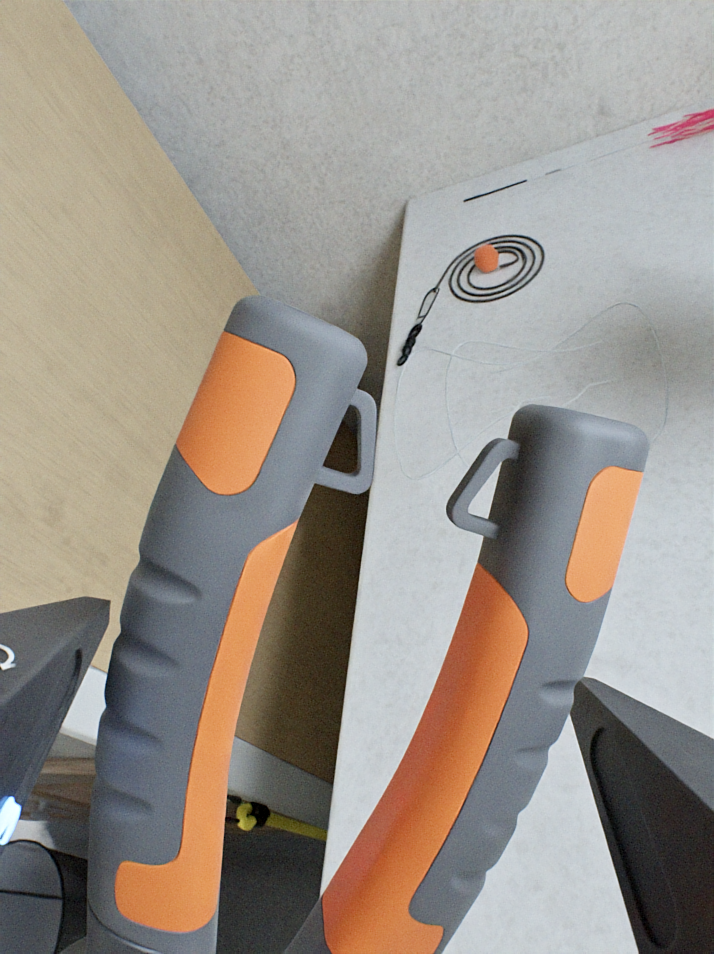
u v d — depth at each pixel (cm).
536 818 32.3
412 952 9.2
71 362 50.2
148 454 56.6
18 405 45.1
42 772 85.4
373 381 99.3
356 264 82.1
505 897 30.9
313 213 76.8
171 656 8.2
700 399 42.9
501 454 9.0
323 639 81.0
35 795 105.7
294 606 75.7
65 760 85.0
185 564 8.1
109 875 8.7
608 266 54.1
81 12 61.7
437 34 60.4
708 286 48.5
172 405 60.7
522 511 8.8
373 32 60.7
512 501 9.0
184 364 63.4
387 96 65.3
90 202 54.8
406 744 37.1
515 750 9.0
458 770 9.0
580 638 8.9
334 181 73.2
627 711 10.1
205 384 8.3
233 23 61.2
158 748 8.4
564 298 53.9
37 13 52.6
